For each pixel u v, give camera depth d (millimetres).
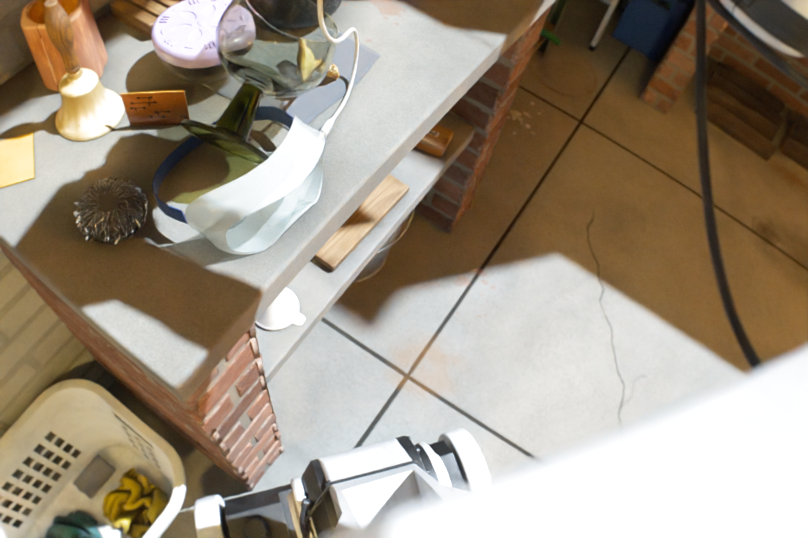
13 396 935
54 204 533
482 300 1541
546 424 1394
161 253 527
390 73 698
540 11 871
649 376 1506
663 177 1900
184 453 1218
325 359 1389
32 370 953
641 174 1886
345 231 1060
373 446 708
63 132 571
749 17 243
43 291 748
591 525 70
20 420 946
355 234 1060
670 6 2065
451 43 748
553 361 1484
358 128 643
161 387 657
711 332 1613
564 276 1623
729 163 2009
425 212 1616
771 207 1936
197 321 500
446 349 1453
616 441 88
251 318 538
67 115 562
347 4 758
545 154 1850
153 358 476
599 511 72
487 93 1182
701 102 251
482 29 776
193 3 613
